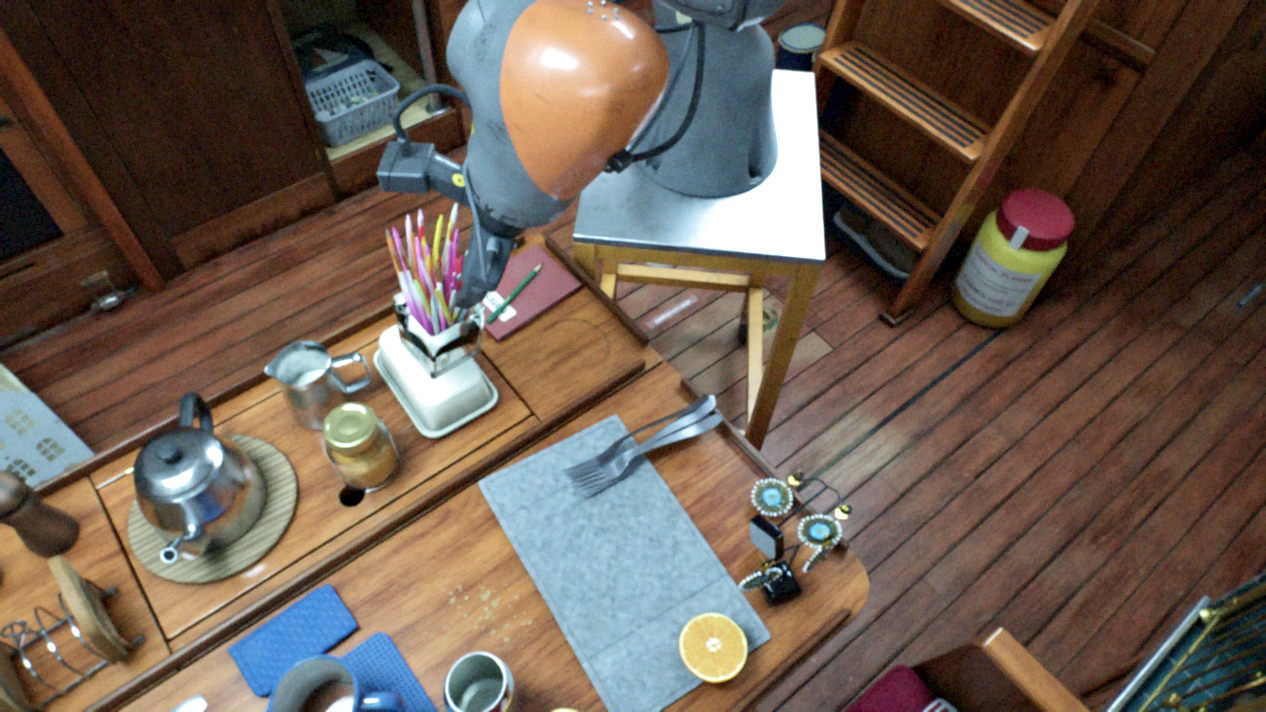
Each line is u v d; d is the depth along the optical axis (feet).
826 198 7.811
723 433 3.476
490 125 2.038
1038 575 5.716
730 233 4.065
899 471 6.150
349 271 7.100
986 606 5.570
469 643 2.936
